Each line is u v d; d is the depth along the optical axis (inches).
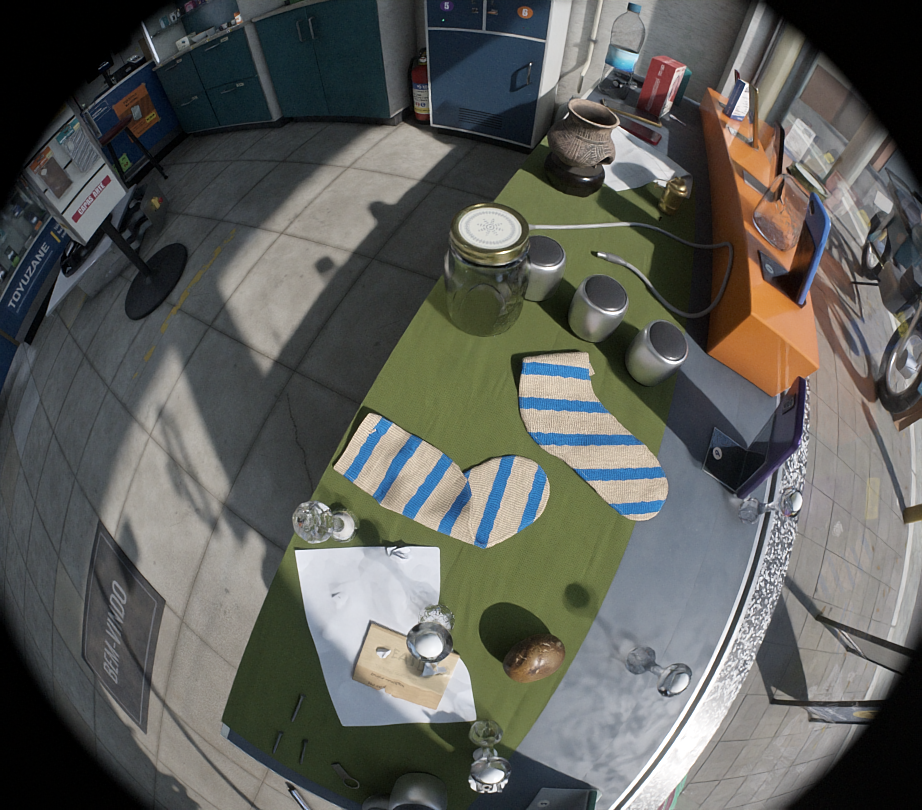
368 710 11.29
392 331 41.34
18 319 35.66
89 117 13.34
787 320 12.35
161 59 32.29
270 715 10.78
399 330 41.38
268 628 12.26
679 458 14.74
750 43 15.28
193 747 23.04
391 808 7.58
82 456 35.54
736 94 17.92
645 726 10.80
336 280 43.72
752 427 15.21
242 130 61.90
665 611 12.67
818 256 9.41
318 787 9.46
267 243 46.40
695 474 14.51
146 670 26.28
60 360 41.39
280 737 10.38
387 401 15.37
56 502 32.49
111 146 38.15
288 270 44.49
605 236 18.55
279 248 45.91
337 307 42.42
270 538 34.07
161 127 53.67
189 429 37.49
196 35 31.38
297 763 9.90
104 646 25.94
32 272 35.55
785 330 12.15
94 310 44.73
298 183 51.01
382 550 13.39
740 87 16.78
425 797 8.13
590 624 12.62
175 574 31.82
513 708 11.48
